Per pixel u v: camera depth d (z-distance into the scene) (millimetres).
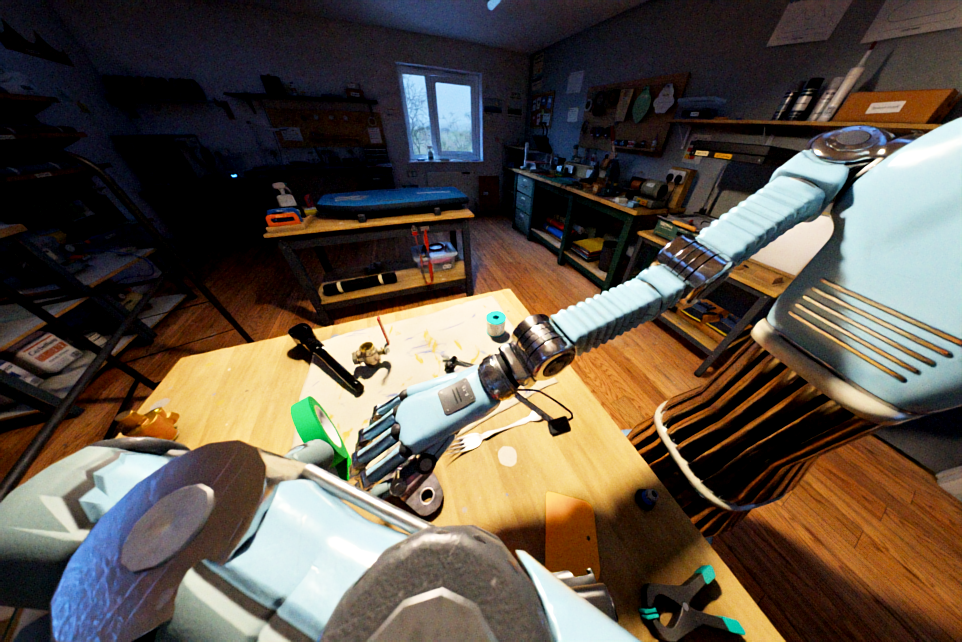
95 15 1822
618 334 343
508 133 3880
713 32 1515
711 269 319
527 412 471
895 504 1017
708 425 555
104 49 1933
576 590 144
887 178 279
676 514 345
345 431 418
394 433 252
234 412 429
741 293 1732
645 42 1923
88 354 1312
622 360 1690
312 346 522
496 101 3532
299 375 505
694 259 335
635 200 1888
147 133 2319
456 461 392
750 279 1227
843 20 1060
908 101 871
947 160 239
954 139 236
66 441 1035
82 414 1140
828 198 330
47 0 1686
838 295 335
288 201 1510
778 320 418
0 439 1013
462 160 3856
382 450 258
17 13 1511
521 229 3633
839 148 321
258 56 2355
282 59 2439
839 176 312
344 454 357
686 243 348
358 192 1727
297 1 2074
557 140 3267
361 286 1798
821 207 344
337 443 377
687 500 586
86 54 1906
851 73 978
